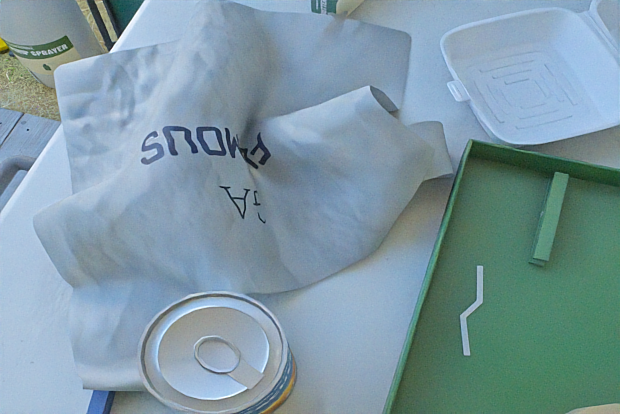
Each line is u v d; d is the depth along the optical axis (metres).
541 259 0.445
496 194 0.485
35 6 1.308
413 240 0.473
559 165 0.477
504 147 0.474
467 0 0.580
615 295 0.446
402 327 0.443
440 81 0.539
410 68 0.546
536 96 0.526
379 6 0.579
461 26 0.522
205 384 0.324
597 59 0.515
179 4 0.585
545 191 0.485
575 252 0.462
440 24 0.568
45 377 0.433
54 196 0.497
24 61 1.462
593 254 0.461
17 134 1.520
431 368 0.426
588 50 0.521
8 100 1.581
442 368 0.426
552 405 0.414
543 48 0.548
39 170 0.508
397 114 0.525
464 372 0.425
